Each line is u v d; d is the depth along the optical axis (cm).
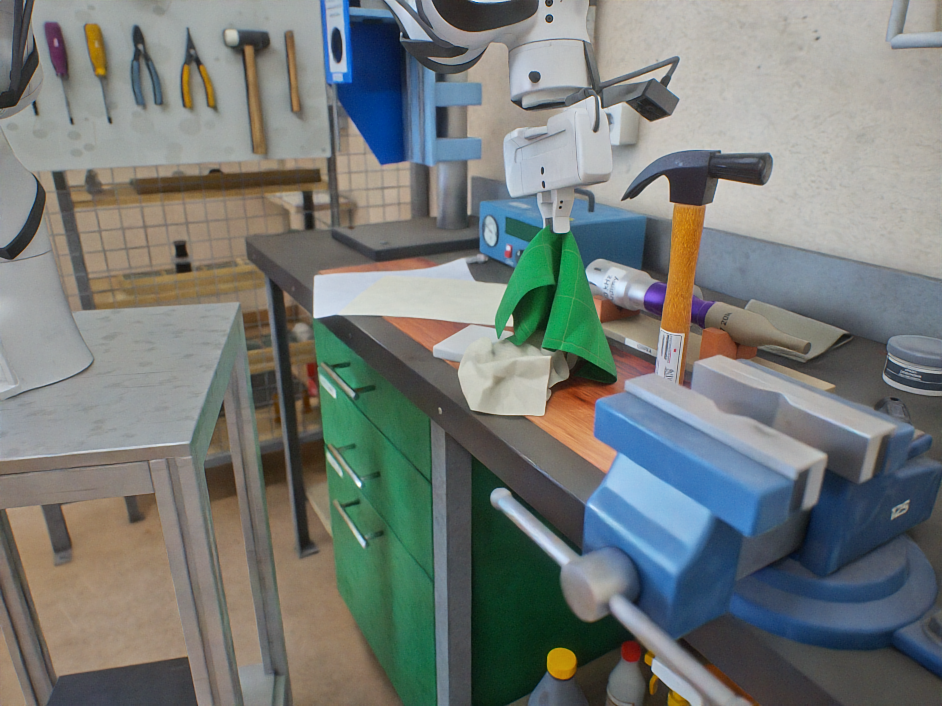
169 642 154.7
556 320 74.4
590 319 75.6
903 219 89.9
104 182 296.2
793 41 98.3
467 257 137.8
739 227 112.3
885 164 90.6
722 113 111.0
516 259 122.7
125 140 158.7
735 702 30.8
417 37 75.1
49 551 184.3
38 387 75.9
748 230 110.9
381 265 129.8
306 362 208.5
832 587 43.6
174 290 184.6
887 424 38.4
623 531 39.4
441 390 78.5
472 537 101.6
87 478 64.1
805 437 40.6
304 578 174.8
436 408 80.2
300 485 179.9
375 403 108.0
